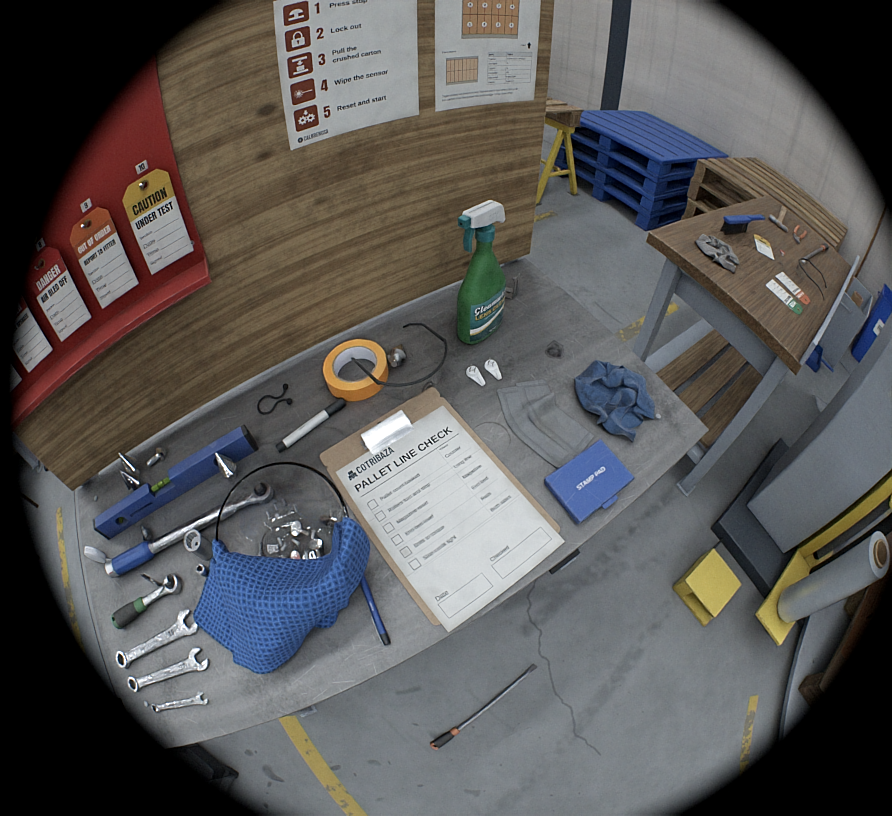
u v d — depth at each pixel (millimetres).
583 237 2564
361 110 506
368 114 517
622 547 1417
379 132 552
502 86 593
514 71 577
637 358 804
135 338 511
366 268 732
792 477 1143
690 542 1411
